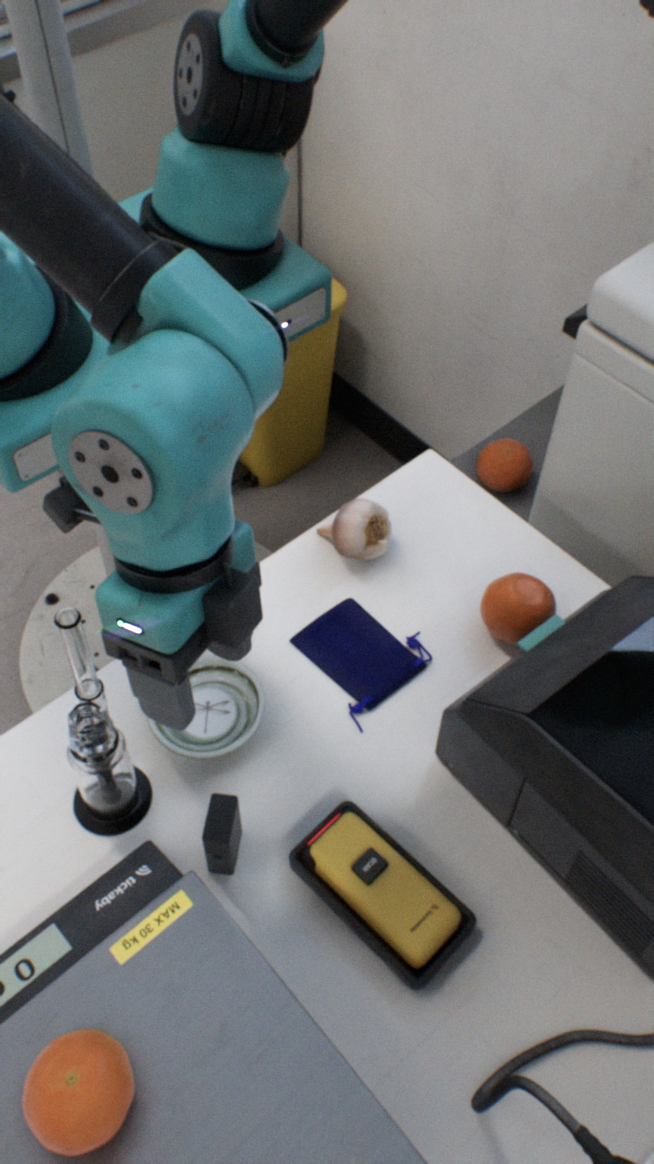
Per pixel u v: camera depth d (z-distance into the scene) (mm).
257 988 717
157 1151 662
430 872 813
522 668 782
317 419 2161
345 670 916
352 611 954
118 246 579
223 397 551
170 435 522
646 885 701
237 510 2180
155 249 584
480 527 1017
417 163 1748
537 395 1818
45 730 883
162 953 730
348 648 930
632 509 1059
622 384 981
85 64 1569
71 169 584
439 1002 758
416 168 1756
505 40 1492
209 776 859
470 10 1512
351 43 1725
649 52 1339
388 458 2270
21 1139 666
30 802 845
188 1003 711
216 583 619
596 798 693
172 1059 691
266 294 1307
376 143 1799
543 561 993
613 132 1434
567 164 1517
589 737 811
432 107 1659
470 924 771
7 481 1193
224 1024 703
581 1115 719
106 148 1676
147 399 523
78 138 1169
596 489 1084
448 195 1731
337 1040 743
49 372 1188
